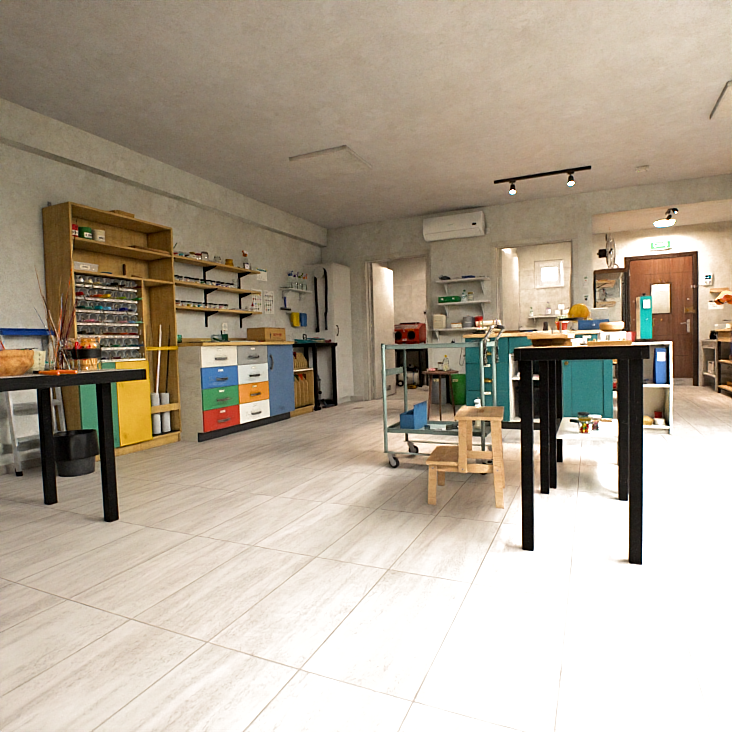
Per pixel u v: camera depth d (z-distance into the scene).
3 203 3.447
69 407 3.670
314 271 6.937
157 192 4.678
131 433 4.017
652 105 3.756
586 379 4.281
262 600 1.617
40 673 1.256
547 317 8.854
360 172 5.110
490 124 4.051
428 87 3.430
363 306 7.339
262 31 2.749
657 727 1.016
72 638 1.415
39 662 1.302
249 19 2.640
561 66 3.193
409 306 9.934
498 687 1.166
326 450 3.955
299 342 6.476
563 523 2.209
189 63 3.032
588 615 1.459
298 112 3.743
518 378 4.540
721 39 2.899
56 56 2.883
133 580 1.780
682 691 1.118
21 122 3.446
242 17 2.621
